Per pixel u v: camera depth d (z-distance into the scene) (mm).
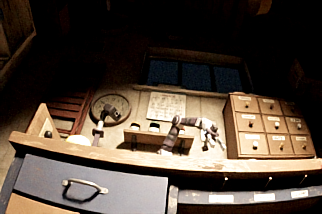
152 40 2118
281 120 1242
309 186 566
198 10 2332
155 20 2408
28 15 1339
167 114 1488
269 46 2171
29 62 1879
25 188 540
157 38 2146
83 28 2280
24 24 1392
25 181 555
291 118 1252
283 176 596
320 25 1829
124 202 541
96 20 2320
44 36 1956
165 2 2400
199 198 575
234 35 2088
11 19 1363
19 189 534
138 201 544
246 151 1099
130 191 563
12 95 1587
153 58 2107
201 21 2411
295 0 1801
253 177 603
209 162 607
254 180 605
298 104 1339
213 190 590
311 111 1535
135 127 1301
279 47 2178
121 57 1923
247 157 1080
